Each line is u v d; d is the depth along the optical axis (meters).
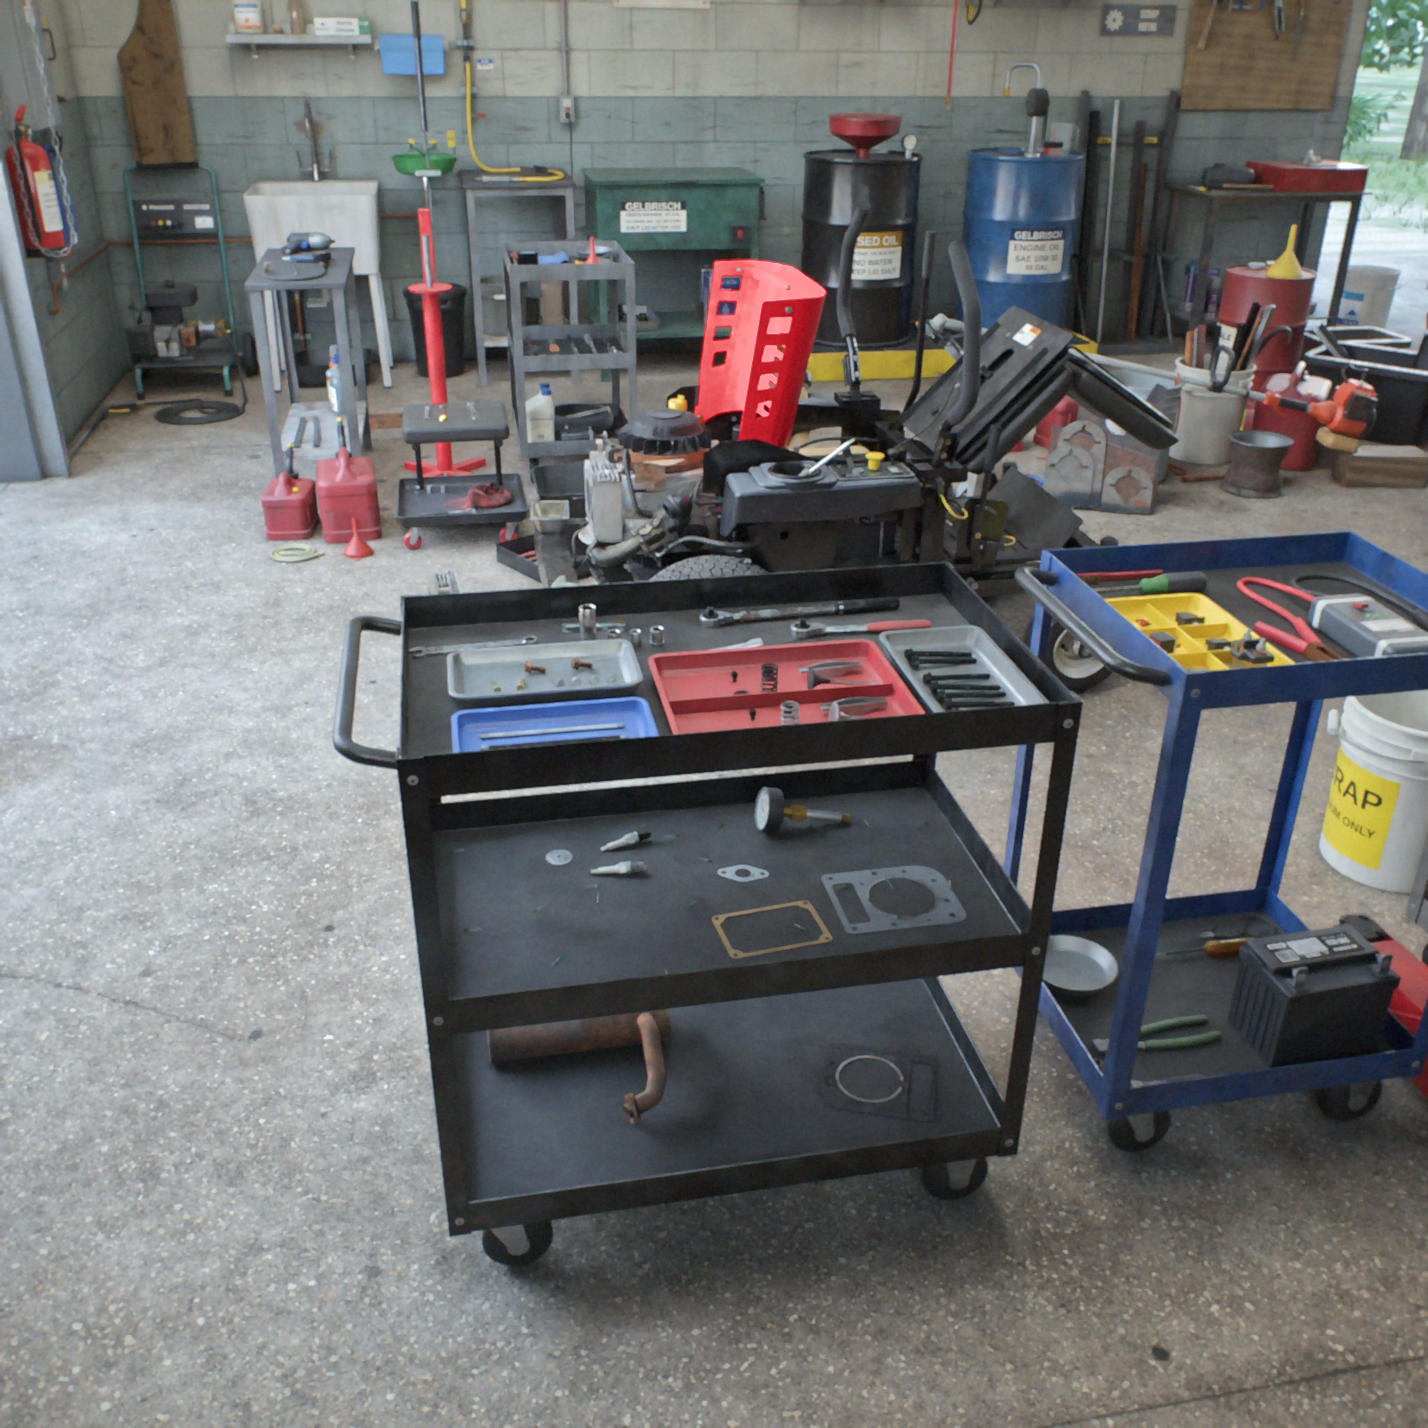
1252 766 3.246
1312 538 2.169
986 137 6.982
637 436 3.367
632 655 1.775
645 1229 1.993
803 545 3.354
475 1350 1.810
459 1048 2.153
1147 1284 1.915
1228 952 2.394
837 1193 2.058
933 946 1.767
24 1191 2.046
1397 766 2.666
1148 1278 1.924
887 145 6.905
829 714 1.674
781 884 1.972
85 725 3.375
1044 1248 1.969
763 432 3.214
